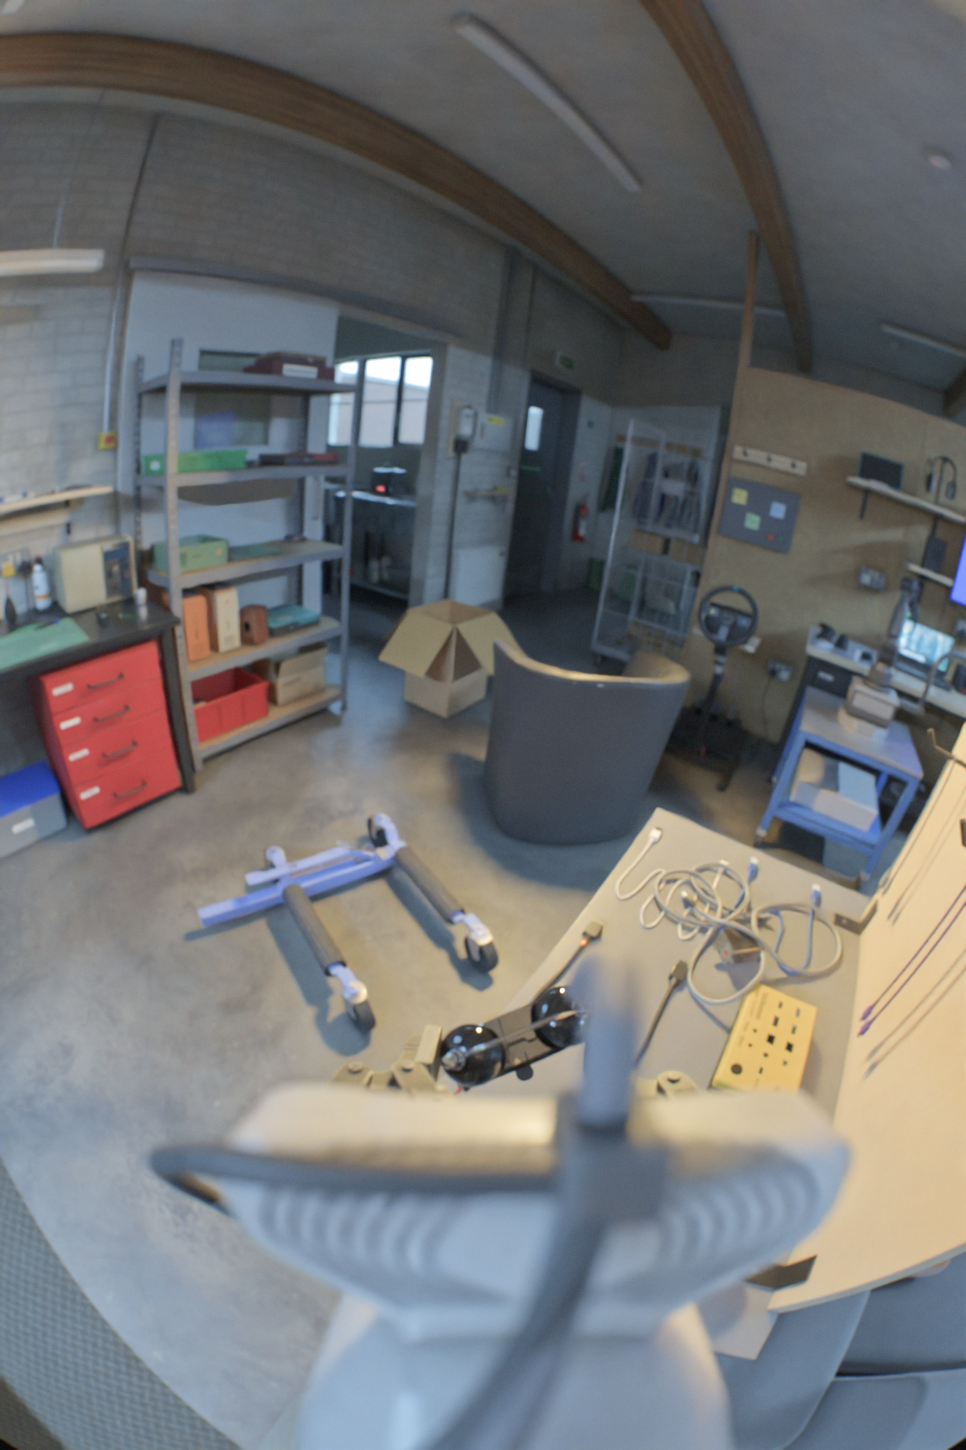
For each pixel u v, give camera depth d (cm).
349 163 175.5
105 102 68.7
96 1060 93.3
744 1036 51.4
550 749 173.7
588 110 119.6
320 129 120.1
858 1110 37.8
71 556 152.4
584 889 179.3
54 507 159.0
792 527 251.1
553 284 355.9
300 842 183.8
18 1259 36.0
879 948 58.8
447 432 334.4
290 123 111.9
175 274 147.9
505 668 181.8
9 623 148.5
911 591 162.6
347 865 164.6
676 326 423.8
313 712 269.8
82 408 151.1
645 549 331.7
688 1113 5.7
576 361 426.7
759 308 302.8
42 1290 32.4
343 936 149.7
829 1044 52.2
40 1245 42.9
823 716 191.9
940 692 193.1
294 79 93.2
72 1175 63.5
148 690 166.7
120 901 142.1
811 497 240.0
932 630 212.4
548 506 514.3
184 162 119.7
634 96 103.2
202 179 131.8
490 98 118.2
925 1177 19.7
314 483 259.2
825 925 72.3
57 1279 37.4
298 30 63.2
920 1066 31.6
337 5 52.8
